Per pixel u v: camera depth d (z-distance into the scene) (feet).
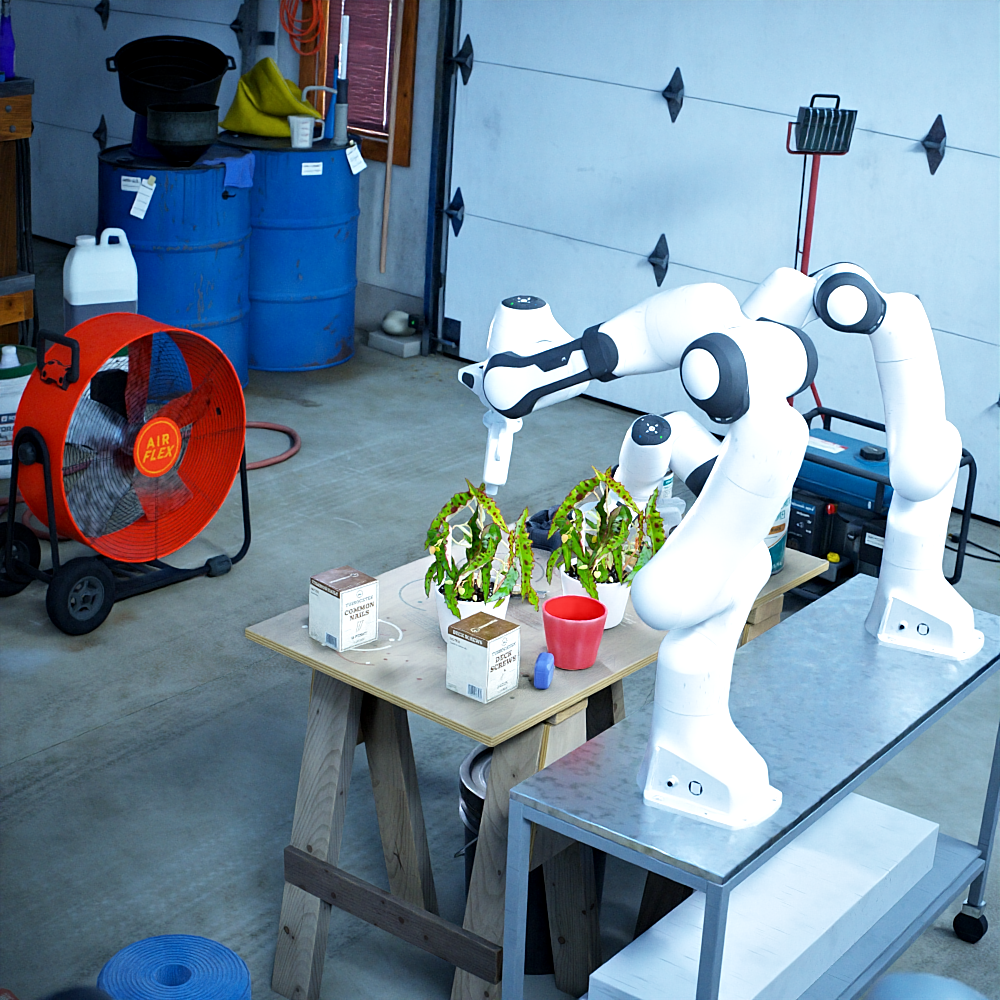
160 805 12.562
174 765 13.107
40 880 11.490
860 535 16.407
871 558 16.271
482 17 21.678
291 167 21.400
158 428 15.289
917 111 18.756
